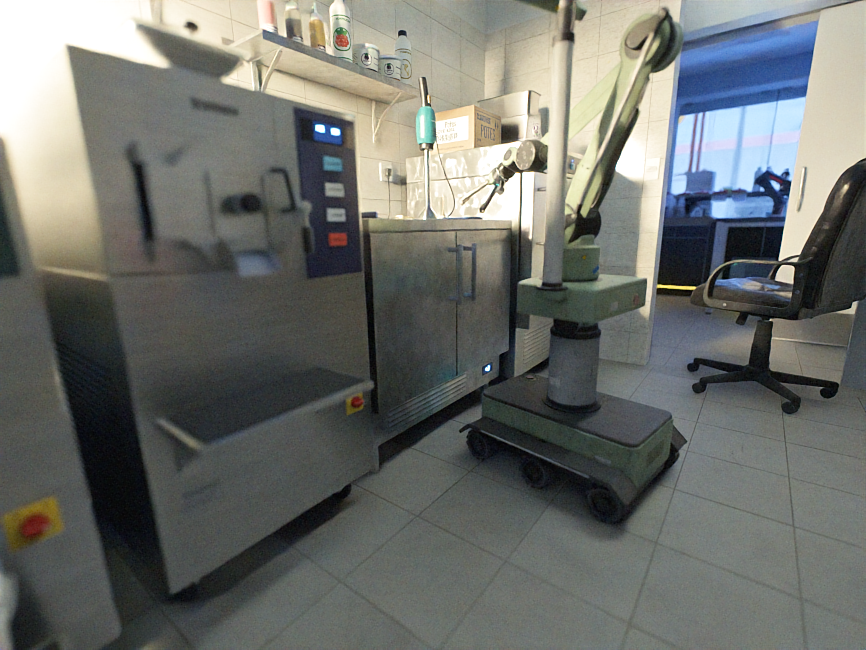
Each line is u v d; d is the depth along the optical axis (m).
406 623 0.928
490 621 0.929
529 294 1.316
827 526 1.199
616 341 2.664
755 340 2.128
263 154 0.868
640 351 2.588
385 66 1.894
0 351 0.619
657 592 0.994
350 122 1.086
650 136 2.341
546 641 0.882
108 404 0.880
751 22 2.834
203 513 0.908
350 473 1.251
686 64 5.025
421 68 2.352
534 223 1.917
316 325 1.085
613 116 1.149
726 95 5.253
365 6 1.994
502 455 1.603
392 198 2.297
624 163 2.445
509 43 2.716
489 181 1.628
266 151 0.921
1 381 0.623
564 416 1.374
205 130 0.817
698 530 1.192
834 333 2.887
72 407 1.100
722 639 0.879
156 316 0.789
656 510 1.279
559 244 1.179
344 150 1.082
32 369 0.649
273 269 0.863
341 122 1.064
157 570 0.895
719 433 1.740
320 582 1.040
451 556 1.115
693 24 3.069
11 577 0.540
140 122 0.732
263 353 0.975
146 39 0.766
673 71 2.223
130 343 0.761
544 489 1.391
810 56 4.704
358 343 1.211
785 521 1.222
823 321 2.910
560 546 1.142
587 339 1.357
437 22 2.410
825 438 1.684
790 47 4.589
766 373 2.106
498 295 1.897
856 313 2.091
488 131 2.225
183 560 0.887
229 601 0.991
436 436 1.758
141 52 0.795
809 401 2.032
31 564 0.677
